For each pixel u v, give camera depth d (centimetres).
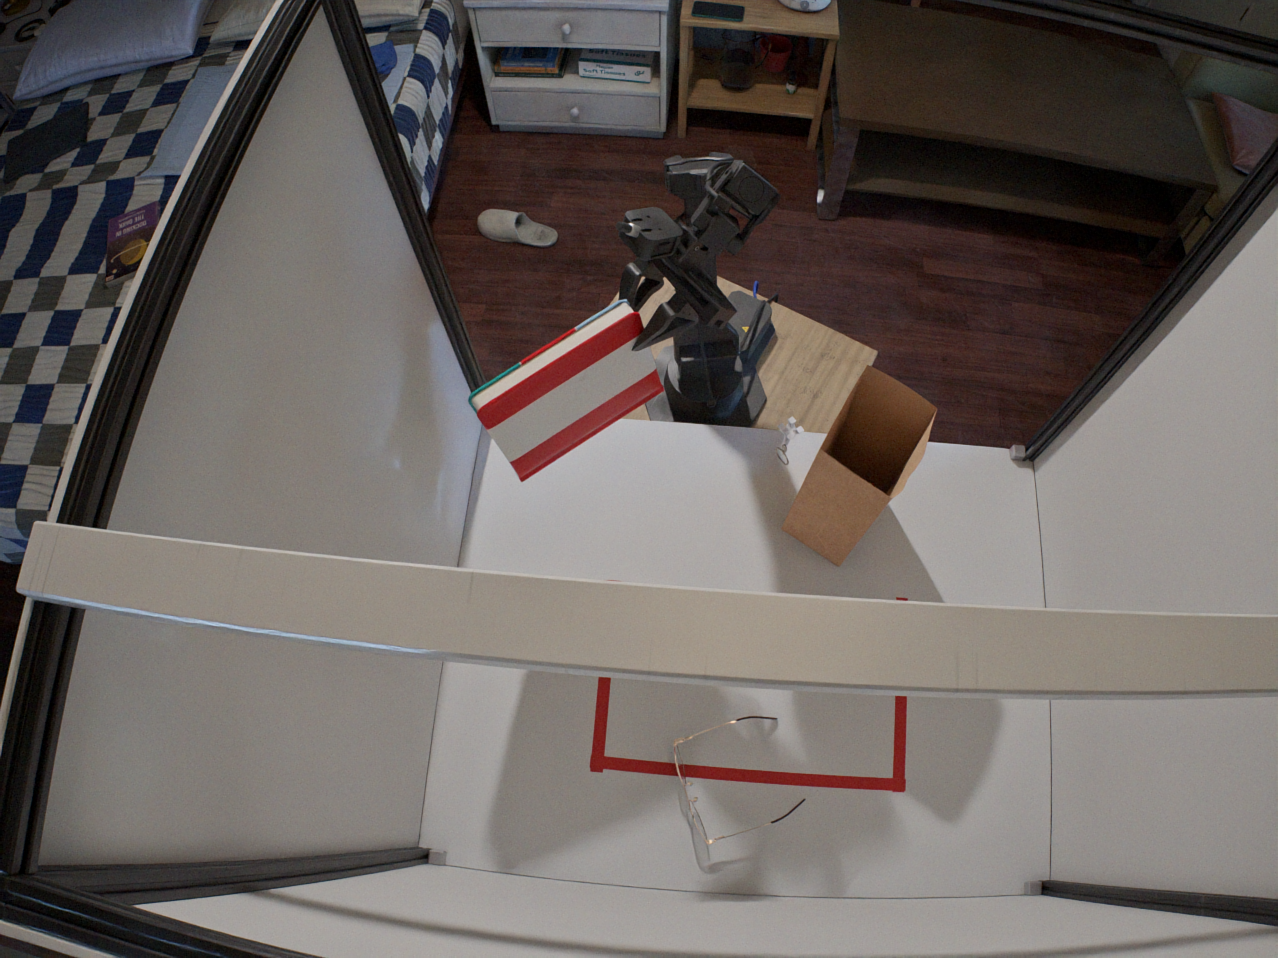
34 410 165.1
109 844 38.7
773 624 31.4
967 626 31.2
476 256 247.4
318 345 65.2
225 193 44.9
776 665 30.8
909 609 31.5
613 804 102.9
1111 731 88.4
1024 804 101.4
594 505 118.7
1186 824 69.3
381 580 32.2
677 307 84.6
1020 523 116.9
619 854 100.4
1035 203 235.2
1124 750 84.6
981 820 100.8
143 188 189.9
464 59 248.6
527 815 102.4
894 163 240.5
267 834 58.9
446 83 221.6
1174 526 79.7
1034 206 234.7
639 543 116.5
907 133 212.5
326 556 32.7
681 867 99.7
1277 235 61.6
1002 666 30.6
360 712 79.8
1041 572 113.9
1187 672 30.2
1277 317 62.2
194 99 203.0
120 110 204.2
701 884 98.8
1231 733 64.8
